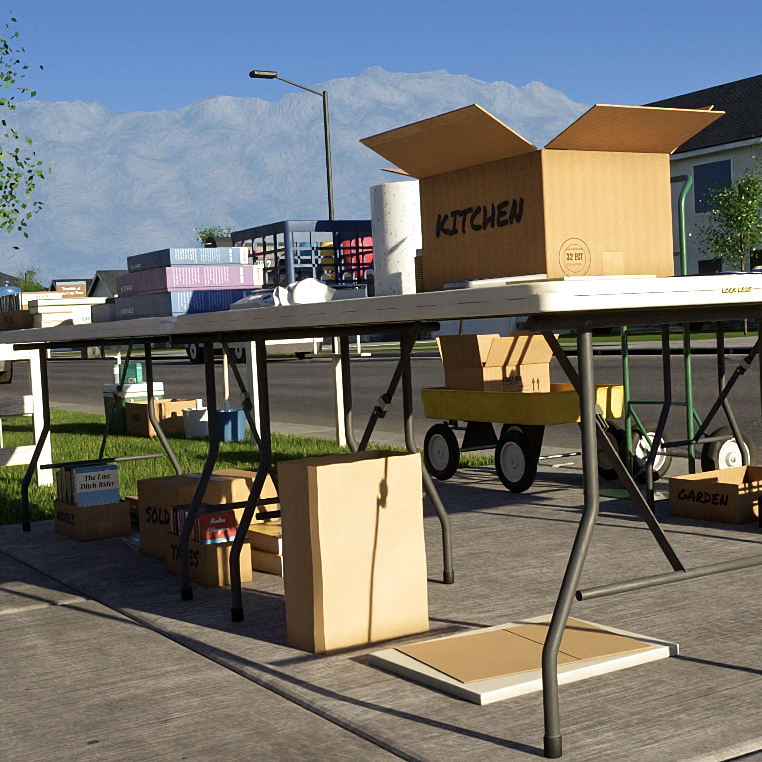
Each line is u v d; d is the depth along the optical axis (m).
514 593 3.141
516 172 2.227
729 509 3.992
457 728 2.120
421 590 2.782
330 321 2.338
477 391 5.163
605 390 4.974
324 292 2.603
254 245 3.481
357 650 2.666
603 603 2.983
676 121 2.175
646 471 4.242
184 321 2.959
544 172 2.165
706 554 3.515
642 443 5.028
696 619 2.782
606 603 2.981
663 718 2.116
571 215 2.197
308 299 2.599
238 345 7.876
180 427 8.670
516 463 4.936
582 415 1.982
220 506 3.305
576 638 2.570
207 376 3.283
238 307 2.953
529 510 4.489
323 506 2.632
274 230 3.353
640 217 2.279
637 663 2.442
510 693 2.271
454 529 4.160
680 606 2.912
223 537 3.473
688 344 4.611
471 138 2.221
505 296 1.864
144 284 3.263
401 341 3.215
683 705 2.180
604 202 2.235
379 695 2.332
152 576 3.612
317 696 2.346
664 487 4.899
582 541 1.974
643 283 1.873
